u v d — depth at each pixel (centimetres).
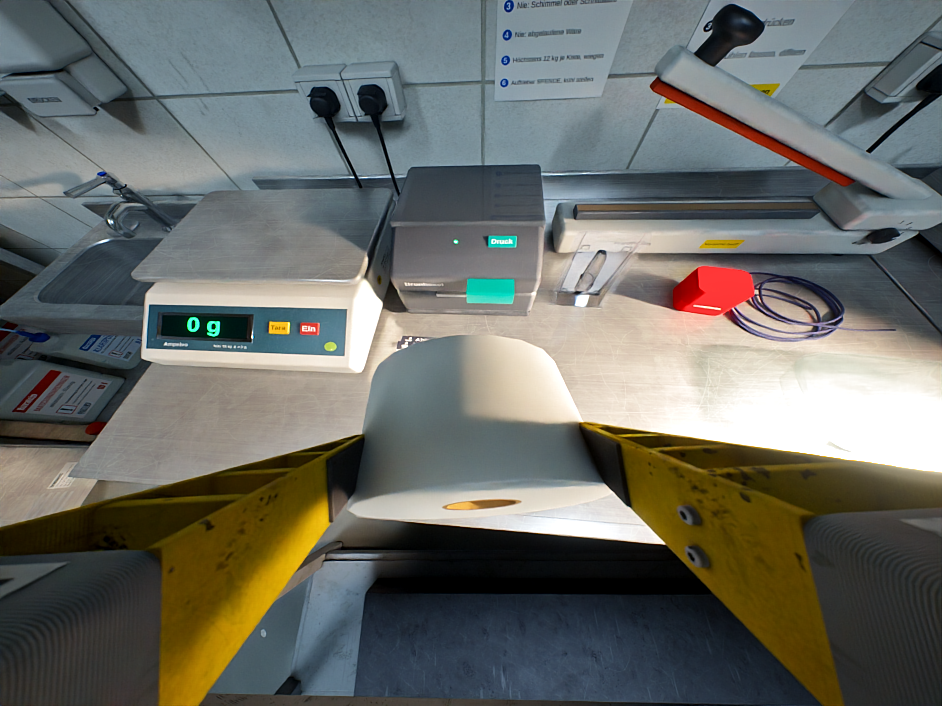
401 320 43.6
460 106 45.7
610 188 54.4
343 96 41.8
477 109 46.0
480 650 67.3
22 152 58.5
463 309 40.9
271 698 35.7
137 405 38.6
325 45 39.7
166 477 33.5
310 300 35.5
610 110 44.9
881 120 43.9
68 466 94.4
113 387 116.0
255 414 37.0
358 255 35.9
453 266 33.5
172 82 45.1
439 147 52.1
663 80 27.6
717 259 46.4
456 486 6.9
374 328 40.4
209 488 6.1
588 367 37.7
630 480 6.7
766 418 33.1
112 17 38.4
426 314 43.9
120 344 117.4
